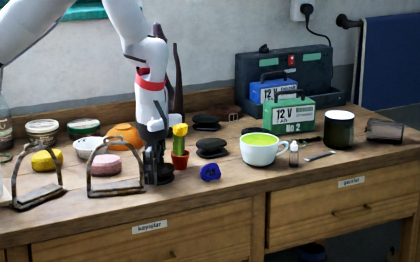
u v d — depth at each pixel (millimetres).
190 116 2062
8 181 1580
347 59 2355
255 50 2173
